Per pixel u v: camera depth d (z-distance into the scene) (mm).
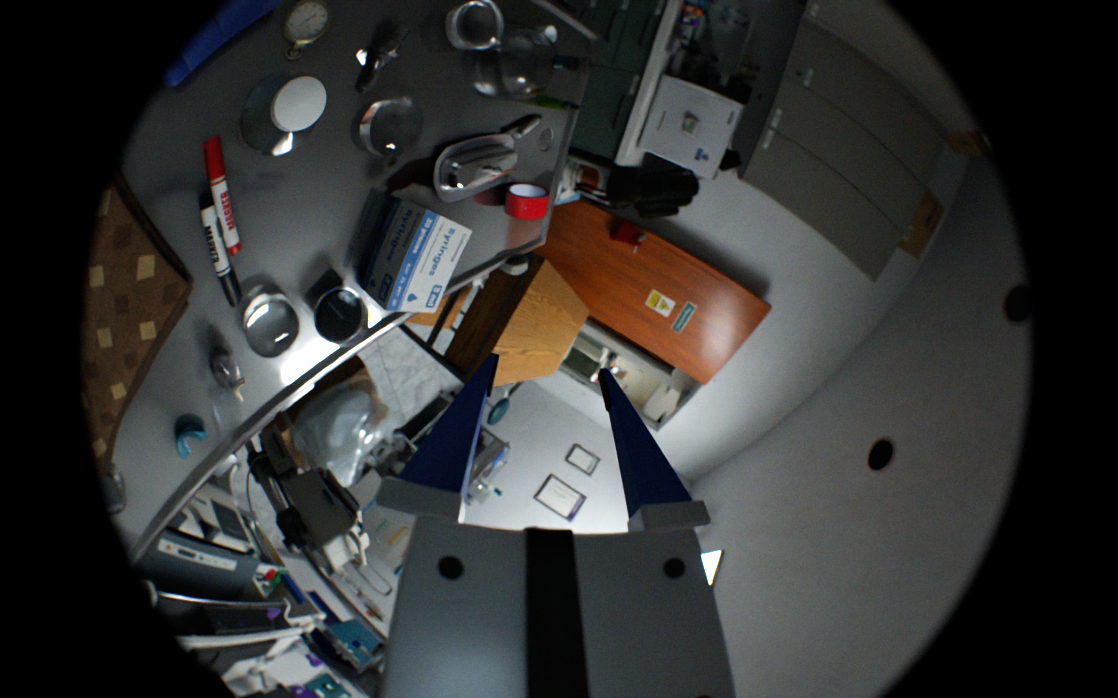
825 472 1133
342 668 569
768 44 663
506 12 222
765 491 1650
